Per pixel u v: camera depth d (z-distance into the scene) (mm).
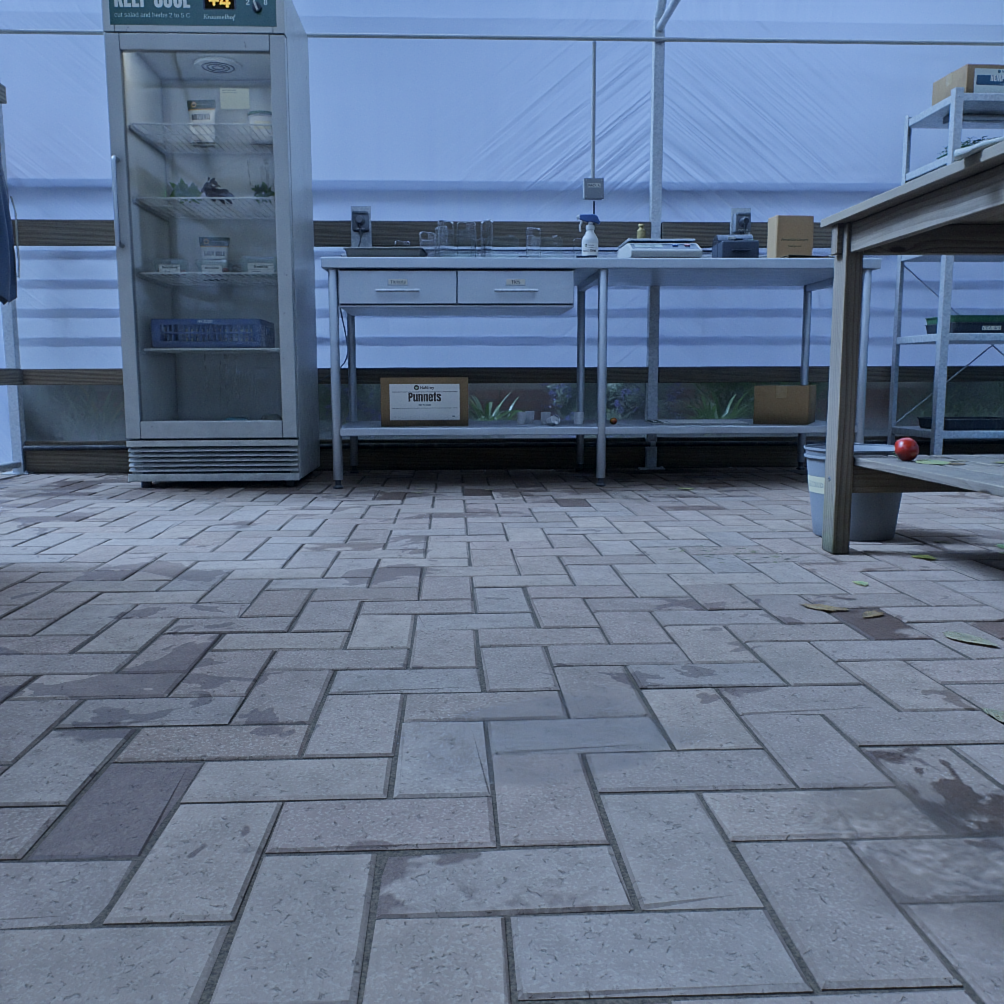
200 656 1481
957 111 3849
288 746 1116
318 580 2030
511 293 3647
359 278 3614
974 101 3859
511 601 1834
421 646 1528
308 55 4106
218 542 2514
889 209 2009
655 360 4425
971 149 1594
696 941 725
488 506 3192
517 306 3672
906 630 1613
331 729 1167
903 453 2152
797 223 3972
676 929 741
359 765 1059
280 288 3645
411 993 666
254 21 3509
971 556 2274
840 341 2242
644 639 1565
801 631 1609
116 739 1138
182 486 3827
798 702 1258
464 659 1459
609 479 4039
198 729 1170
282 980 681
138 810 952
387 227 4274
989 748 1101
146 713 1224
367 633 1607
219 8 3497
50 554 2356
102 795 986
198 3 3492
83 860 858
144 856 865
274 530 2707
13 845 879
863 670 1395
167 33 3504
